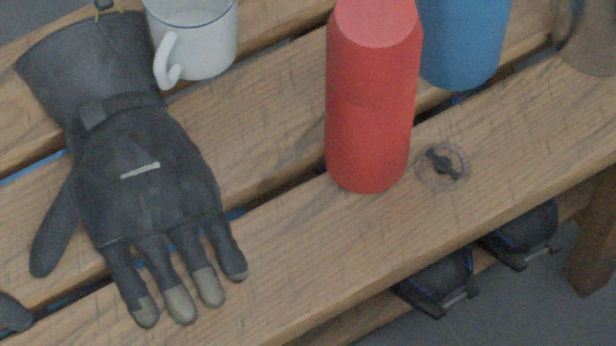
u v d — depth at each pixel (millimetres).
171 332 1192
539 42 1323
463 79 1270
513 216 1261
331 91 1129
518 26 1321
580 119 1279
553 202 1510
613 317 1677
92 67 1236
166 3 1301
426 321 1676
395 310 1513
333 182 1252
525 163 1260
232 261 1202
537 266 1706
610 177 1457
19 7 1868
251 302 1204
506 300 1687
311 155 1267
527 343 1664
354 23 1057
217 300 1190
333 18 1066
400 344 1664
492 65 1274
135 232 1202
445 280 1476
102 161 1209
